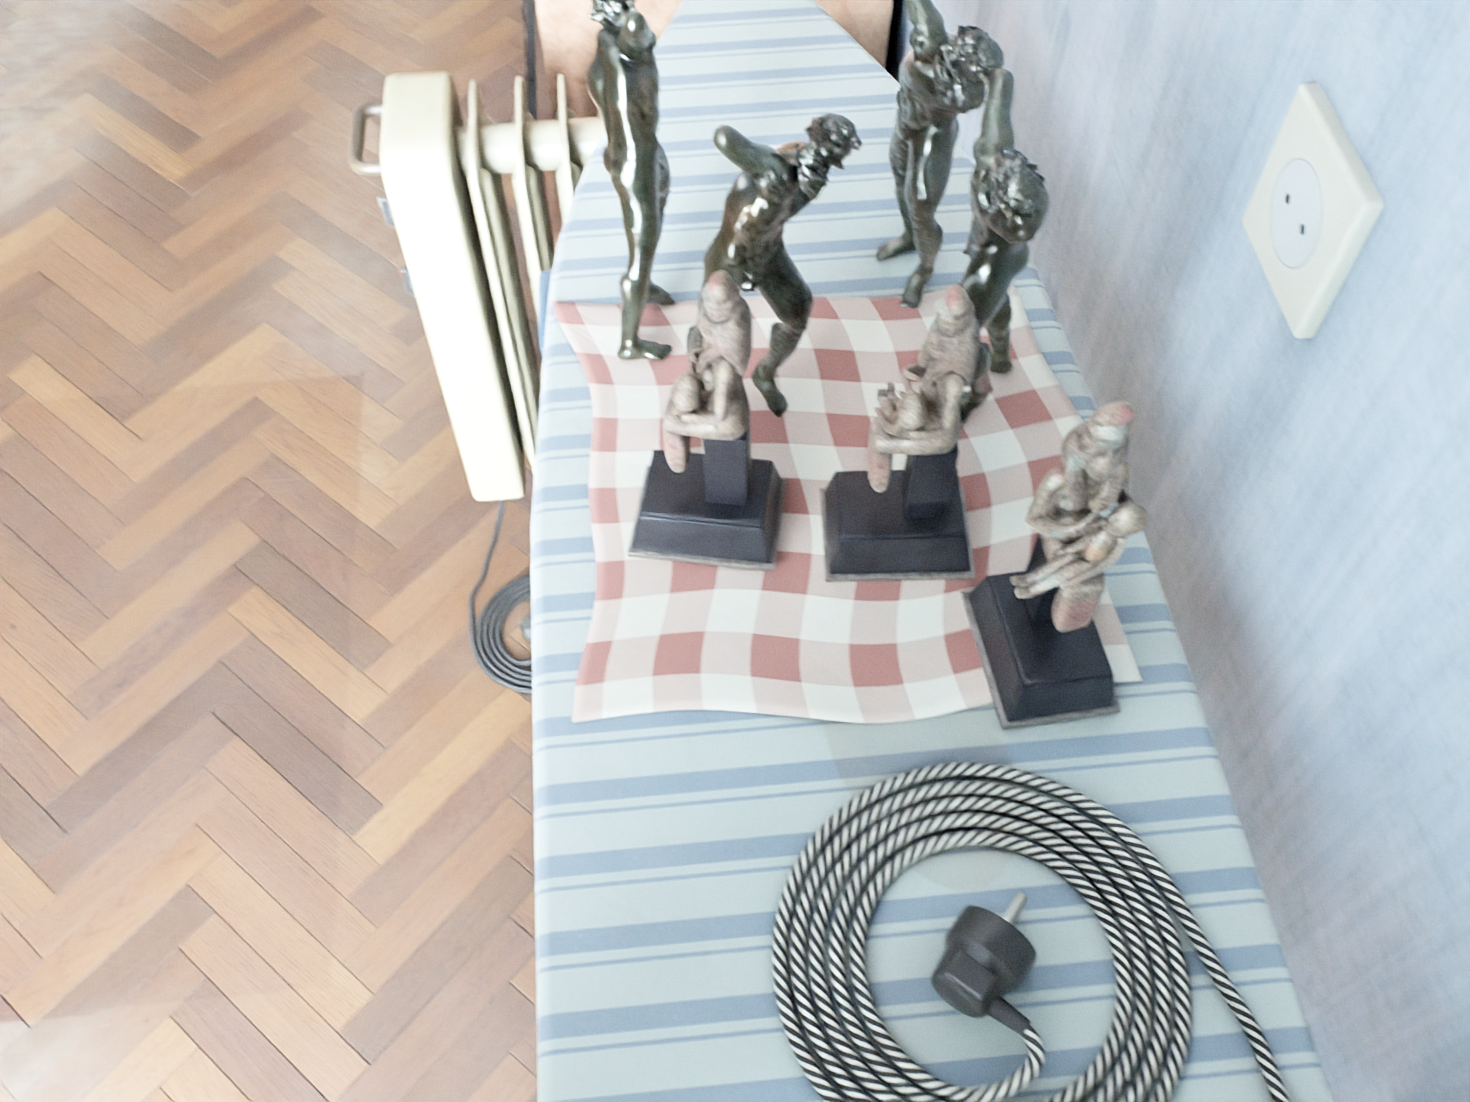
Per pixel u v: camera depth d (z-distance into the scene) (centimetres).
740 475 65.4
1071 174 94.2
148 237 207.1
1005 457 73.1
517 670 162.7
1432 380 52.8
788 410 75.2
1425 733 55.3
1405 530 55.6
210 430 185.0
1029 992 56.8
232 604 169.1
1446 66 50.3
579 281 81.2
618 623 67.2
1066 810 60.8
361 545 174.0
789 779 62.4
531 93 154.8
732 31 95.5
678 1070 55.0
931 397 59.5
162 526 175.9
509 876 148.7
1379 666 58.5
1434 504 53.3
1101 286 89.9
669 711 64.5
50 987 142.0
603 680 65.4
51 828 152.1
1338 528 61.1
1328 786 64.0
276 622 167.4
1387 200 54.9
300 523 176.0
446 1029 139.4
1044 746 63.3
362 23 237.6
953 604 67.8
